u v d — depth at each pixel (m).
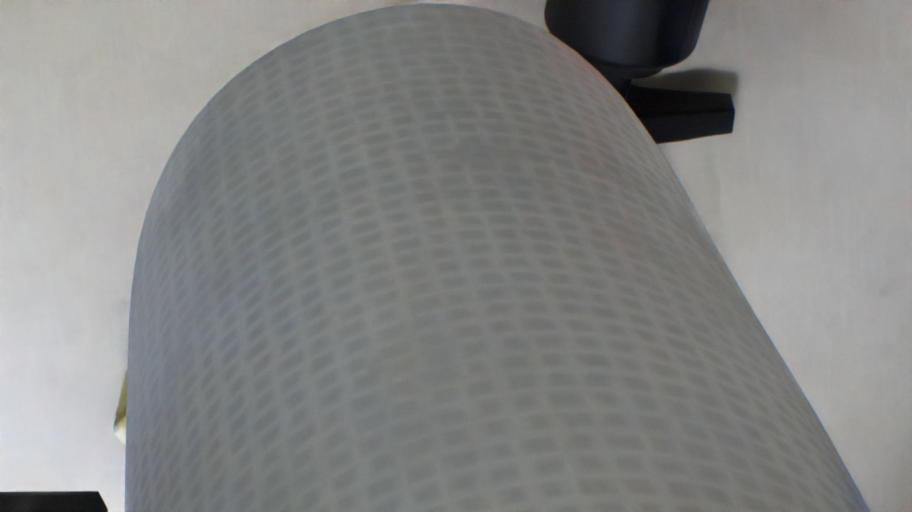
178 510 0.108
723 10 0.453
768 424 0.101
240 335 0.115
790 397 0.109
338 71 0.137
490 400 0.097
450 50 0.138
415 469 0.094
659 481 0.091
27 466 0.481
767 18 0.454
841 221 0.469
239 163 0.133
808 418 0.108
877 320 0.476
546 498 0.090
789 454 0.099
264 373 0.109
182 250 0.132
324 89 0.135
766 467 0.096
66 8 0.449
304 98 0.136
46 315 0.470
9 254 0.465
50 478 0.482
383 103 0.131
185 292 0.127
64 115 0.456
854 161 0.464
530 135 0.126
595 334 0.103
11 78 0.454
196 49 0.453
